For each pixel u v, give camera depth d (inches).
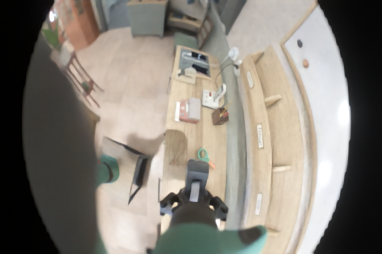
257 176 11.73
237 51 22.27
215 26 38.68
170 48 70.15
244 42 19.57
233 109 25.47
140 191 42.51
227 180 23.84
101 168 14.96
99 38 57.02
